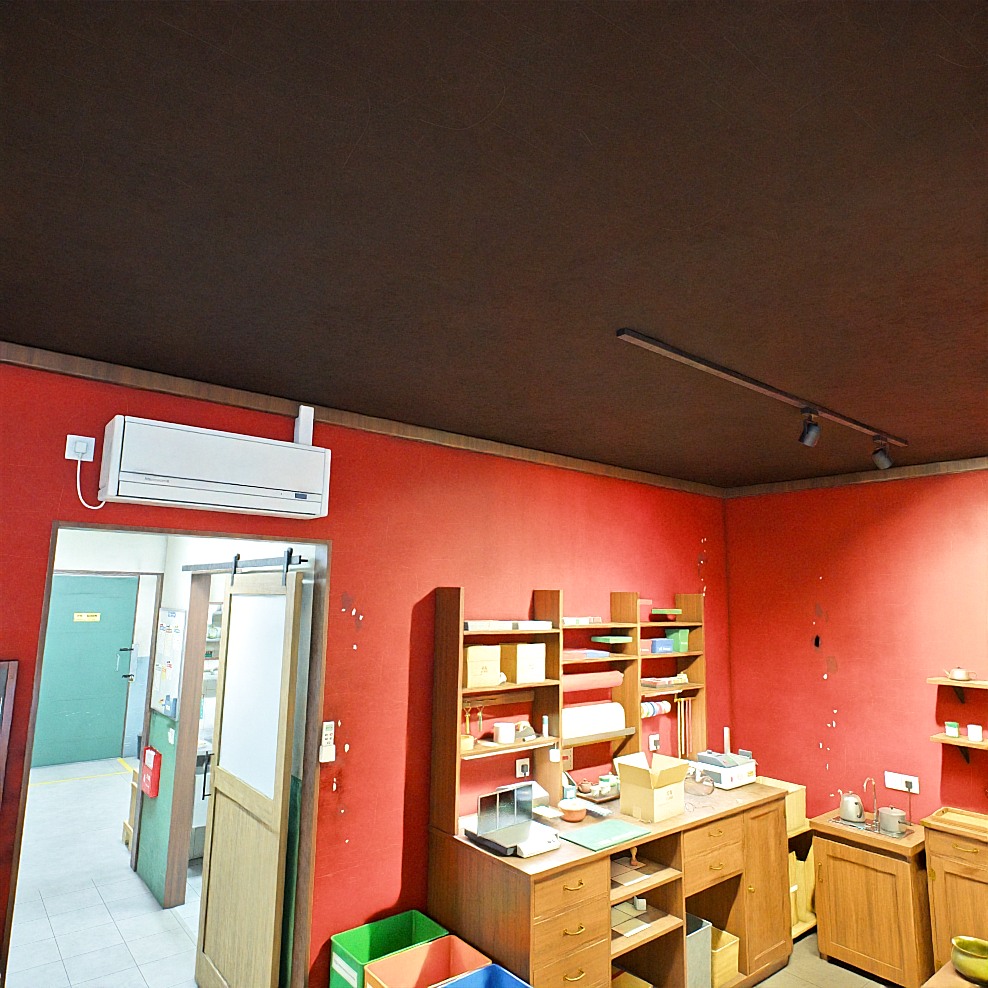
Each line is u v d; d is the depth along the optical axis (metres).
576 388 2.632
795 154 1.233
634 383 2.558
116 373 2.436
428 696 3.167
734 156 1.242
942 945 3.308
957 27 0.956
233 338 2.179
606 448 3.672
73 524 2.336
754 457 3.831
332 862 2.787
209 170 1.312
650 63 1.030
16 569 2.223
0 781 2.119
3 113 1.165
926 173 1.281
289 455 2.660
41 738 7.382
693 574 4.604
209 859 3.399
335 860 2.796
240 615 3.478
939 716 3.751
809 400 2.732
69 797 6.323
